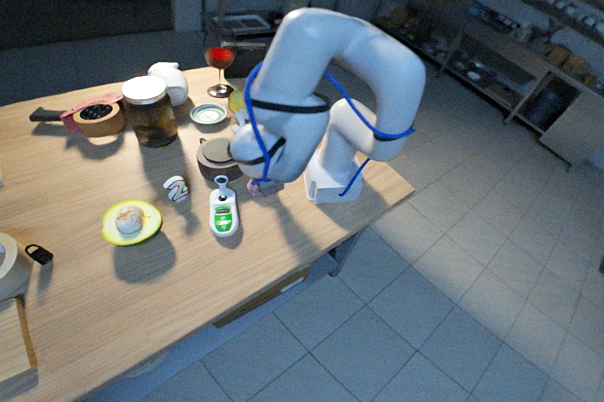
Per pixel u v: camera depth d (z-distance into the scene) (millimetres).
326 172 642
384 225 1604
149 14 2229
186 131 641
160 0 2491
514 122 3284
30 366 196
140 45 1875
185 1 2076
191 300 386
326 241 587
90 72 1471
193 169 575
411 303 1292
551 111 2861
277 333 964
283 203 615
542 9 3008
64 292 292
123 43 1806
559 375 1193
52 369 215
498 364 1166
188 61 1977
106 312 307
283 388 812
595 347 1384
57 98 517
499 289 1527
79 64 1469
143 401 586
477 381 1071
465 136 2659
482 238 1792
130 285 355
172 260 419
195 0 2139
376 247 1474
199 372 737
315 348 975
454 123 2763
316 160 659
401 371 1016
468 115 2992
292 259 525
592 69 2919
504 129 3057
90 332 276
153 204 475
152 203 476
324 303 1140
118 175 478
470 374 1090
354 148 610
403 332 1161
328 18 337
